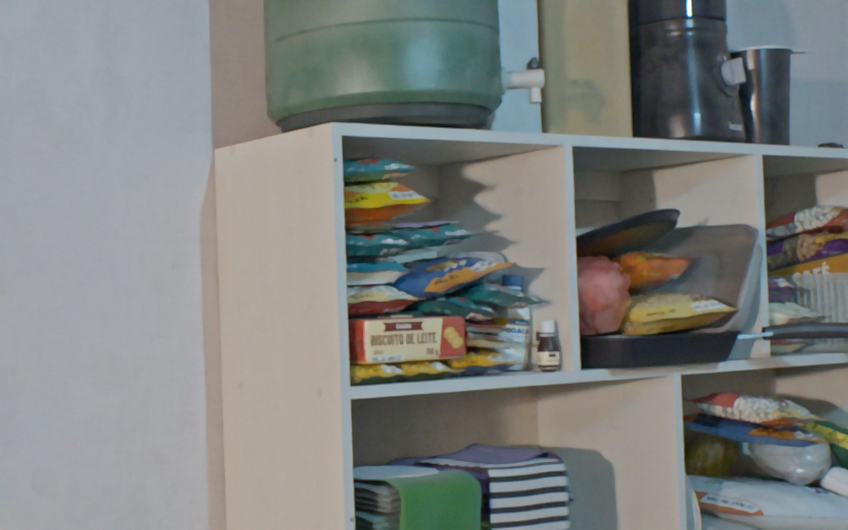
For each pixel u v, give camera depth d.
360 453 2.018
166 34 1.885
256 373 1.829
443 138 1.760
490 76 1.753
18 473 1.753
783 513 2.075
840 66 2.632
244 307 1.853
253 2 1.959
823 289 2.216
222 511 1.903
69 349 1.795
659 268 2.045
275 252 1.784
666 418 1.972
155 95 1.873
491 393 2.150
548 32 2.006
